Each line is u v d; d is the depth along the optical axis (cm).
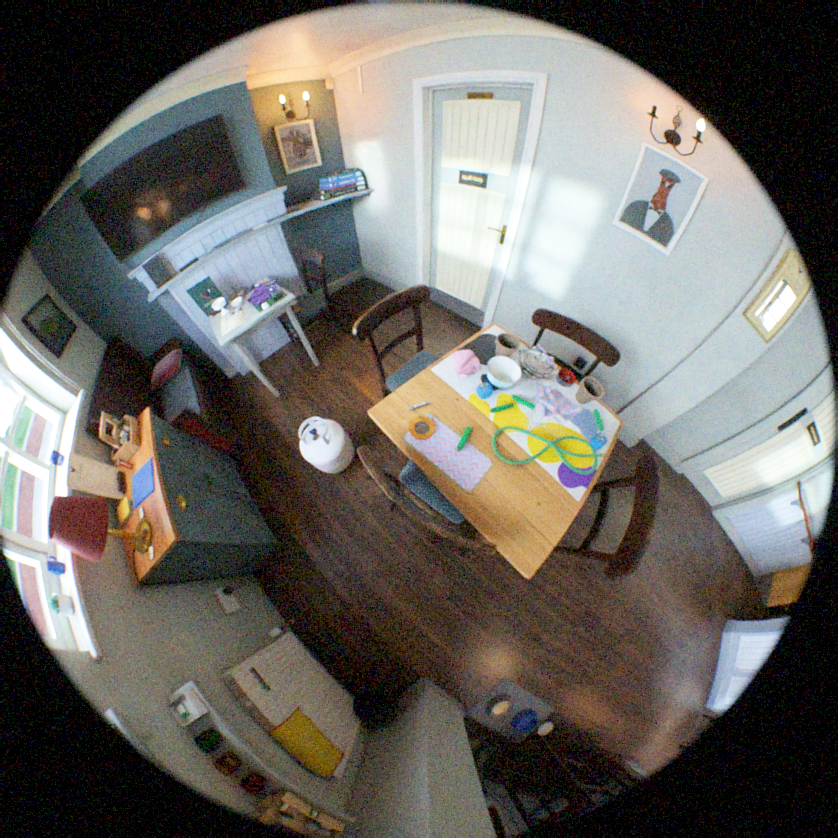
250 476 154.6
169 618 48.9
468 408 88.8
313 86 66.0
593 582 111.5
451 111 75.2
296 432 171.1
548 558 123.1
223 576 91.9
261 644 79.6
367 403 181.2
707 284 51.9
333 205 178.2
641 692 58.6
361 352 207.9
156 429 83.3
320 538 134.9
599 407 87.1
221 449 143.7
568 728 60.0
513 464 77.6
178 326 148.1
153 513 58.0
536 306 150.7
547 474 75.2
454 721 64.8
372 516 141.4
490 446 81.1
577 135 48.4
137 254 74.0
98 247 51.0
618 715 53.7
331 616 111.9
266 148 96.2
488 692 85.3
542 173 78.4
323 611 113.2
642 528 53.2
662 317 84.8
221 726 21.4
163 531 55.2
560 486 72.8
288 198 145.4
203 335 155.4
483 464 77.8
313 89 68.8
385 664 97.9
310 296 178.4
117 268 74.7
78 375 58.7
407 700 78.8
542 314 100.5
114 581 36.4
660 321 87.1
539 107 45.1
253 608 98.0
